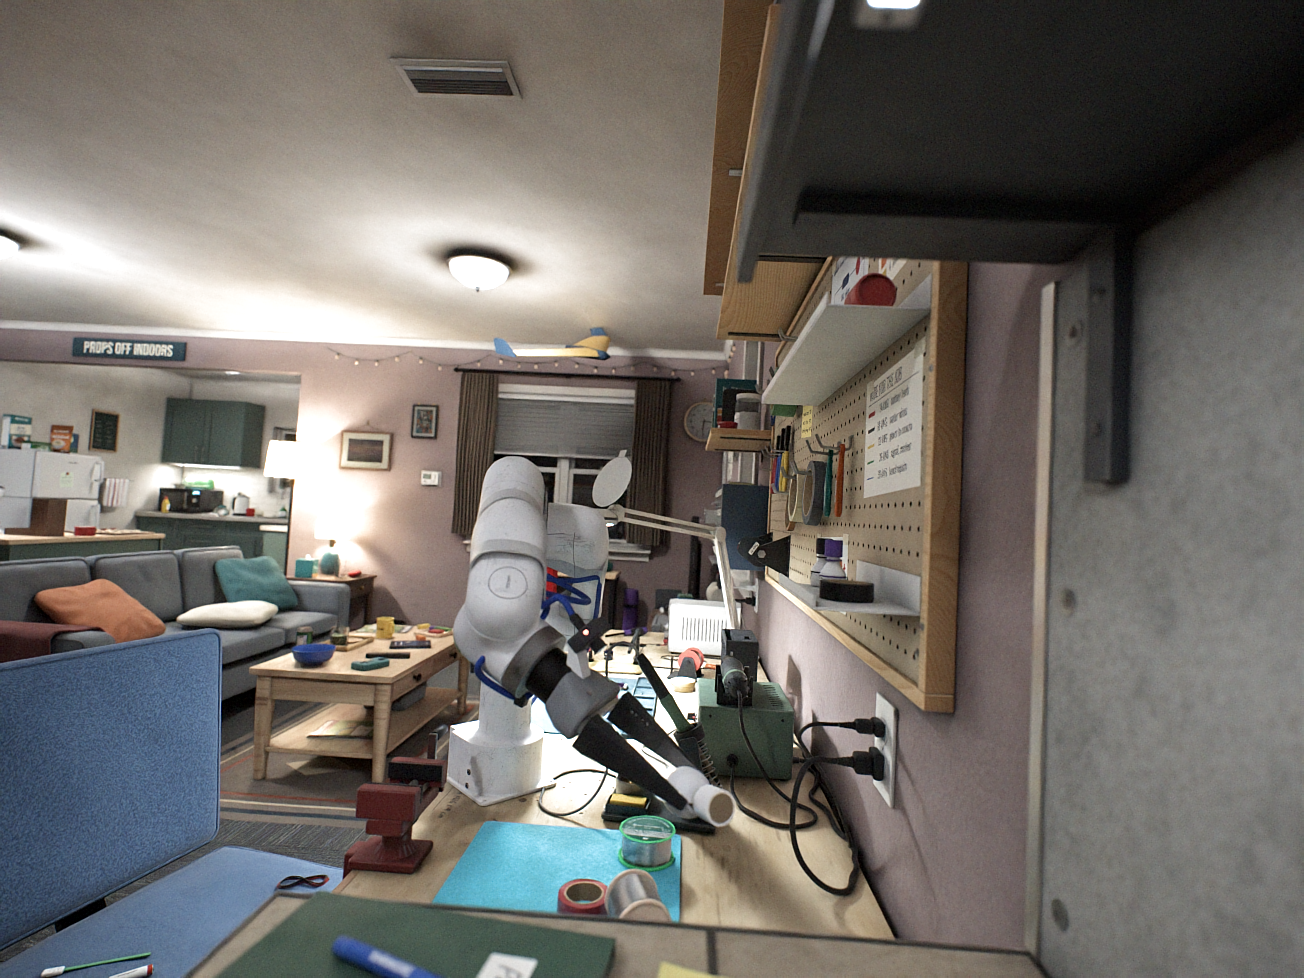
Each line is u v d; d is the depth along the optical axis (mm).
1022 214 379
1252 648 284
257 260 3578
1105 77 273
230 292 4182
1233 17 238
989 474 562
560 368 5102
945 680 607
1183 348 334
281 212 2950
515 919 451
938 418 619
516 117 2133
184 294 4278
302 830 2321
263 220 3048
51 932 1727
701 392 5053
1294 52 254
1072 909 401
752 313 1604
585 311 4180
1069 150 326
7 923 995
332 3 1683
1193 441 324
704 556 4991
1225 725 296
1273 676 274
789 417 1571
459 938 409
